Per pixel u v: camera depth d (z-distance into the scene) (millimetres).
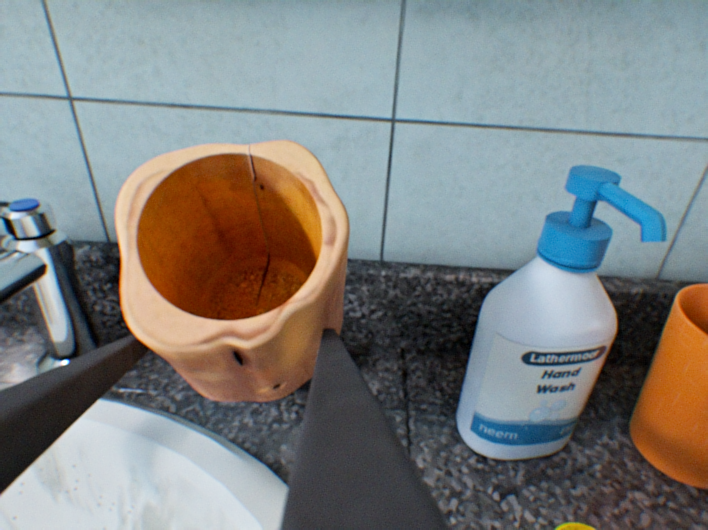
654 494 267
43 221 268
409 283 326
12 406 104
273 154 164
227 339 136
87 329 312
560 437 275
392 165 300
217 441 268
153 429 271
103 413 279
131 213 149
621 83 269
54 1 259
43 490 291
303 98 281
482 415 266
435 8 253
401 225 323
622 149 289
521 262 334
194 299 216
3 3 261
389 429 91
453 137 289
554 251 221
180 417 294
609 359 355
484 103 278
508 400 252
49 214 272
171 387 315
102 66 276
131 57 273
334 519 65
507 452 274
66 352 307
